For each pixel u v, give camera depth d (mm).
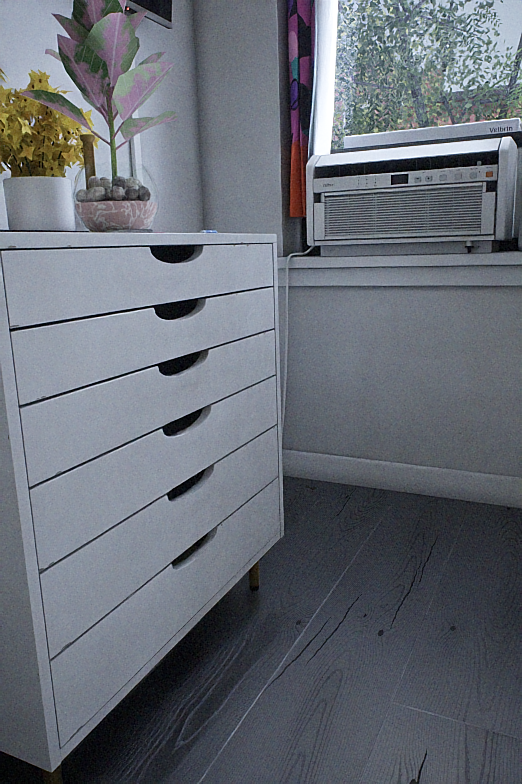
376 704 971
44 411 678
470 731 912
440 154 1521
